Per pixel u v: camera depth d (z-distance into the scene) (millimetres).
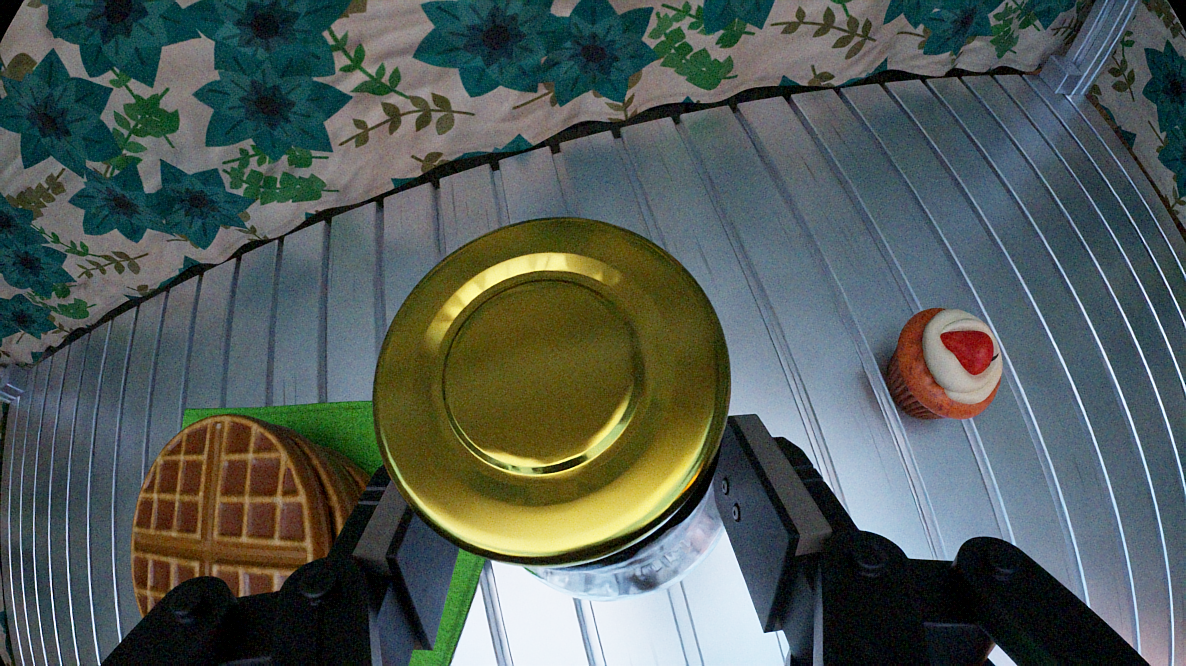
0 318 350
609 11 317
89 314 420
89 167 271
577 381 55
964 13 335
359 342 366
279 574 216
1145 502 234
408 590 61
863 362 325
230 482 240
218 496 236
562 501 50
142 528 232
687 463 50
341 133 350
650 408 54
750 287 345
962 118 388
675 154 399
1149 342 278
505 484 52
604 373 55
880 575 50
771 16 350
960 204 351
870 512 276
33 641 281
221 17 226
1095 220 329
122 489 344
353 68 306
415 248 394
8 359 410
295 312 387
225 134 312
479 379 57
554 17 322
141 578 221
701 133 406
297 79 292
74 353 424
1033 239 331
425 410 56
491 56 326
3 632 277
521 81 357
